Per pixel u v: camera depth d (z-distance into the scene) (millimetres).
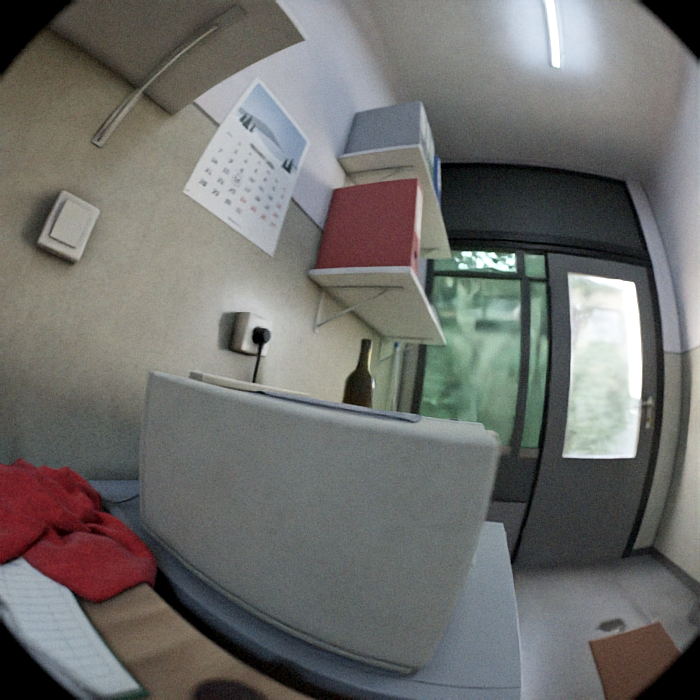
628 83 607
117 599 98
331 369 1031
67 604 54
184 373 495
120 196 319
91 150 237
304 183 781
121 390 370
